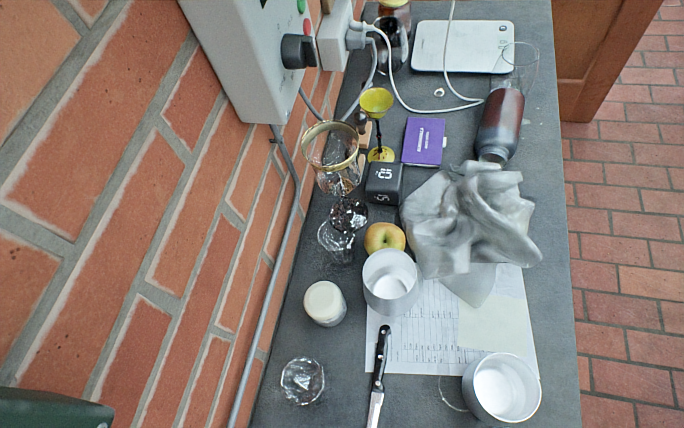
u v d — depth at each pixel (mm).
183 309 395
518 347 583
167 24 326
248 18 334
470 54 867
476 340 595
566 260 637
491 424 508
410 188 743
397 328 620
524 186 712
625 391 1270
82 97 256
